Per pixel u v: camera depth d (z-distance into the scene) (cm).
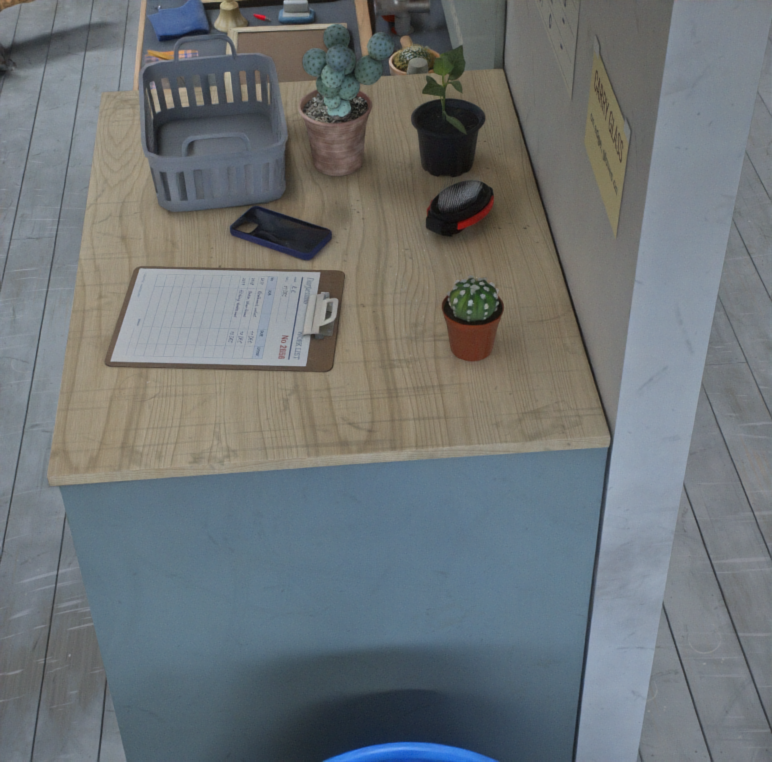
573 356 189.4
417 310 198.1
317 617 199.1
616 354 172.8
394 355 190.8
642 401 173.6
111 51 517.9
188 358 191.0
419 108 223.2
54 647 310.1
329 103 216.2
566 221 200.1
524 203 217.6
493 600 199.3
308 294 201.1
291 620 199.2
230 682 207.9
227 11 336.0
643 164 153.0
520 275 203.6
